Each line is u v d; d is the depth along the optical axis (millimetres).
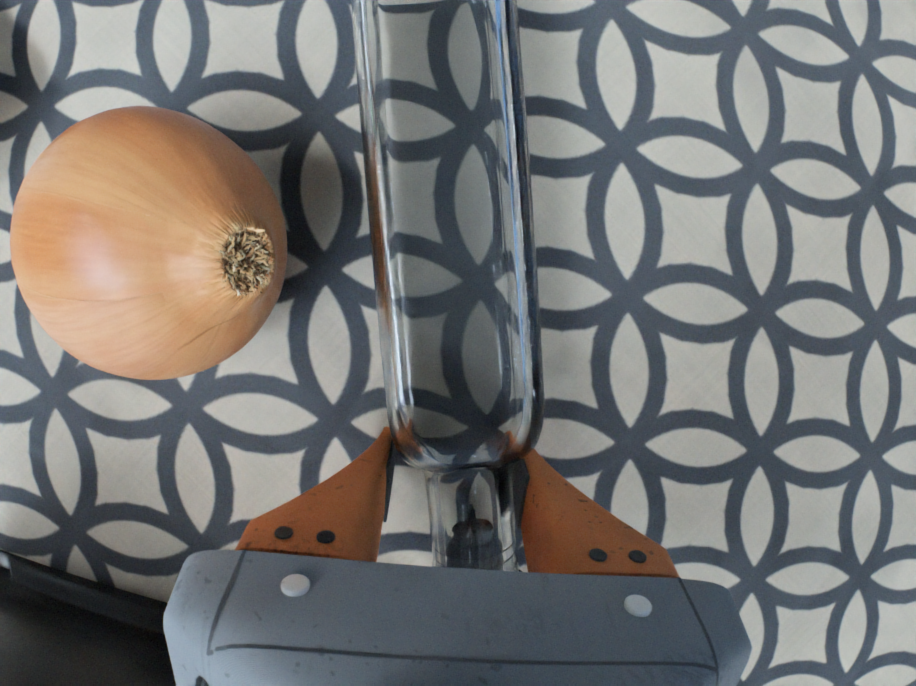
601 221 212
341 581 113
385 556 219
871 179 215
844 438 223
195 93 202
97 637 184
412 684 92
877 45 210
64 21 197
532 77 206
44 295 133
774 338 218
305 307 210
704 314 216
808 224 215
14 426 209
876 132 213
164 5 198
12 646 160
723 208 213
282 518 140
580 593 116
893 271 219
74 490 212
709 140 211
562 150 209
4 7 194
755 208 214
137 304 135
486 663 97
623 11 206
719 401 219
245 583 109
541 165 209
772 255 216
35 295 135
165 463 212
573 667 97
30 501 211
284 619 102
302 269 209
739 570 226
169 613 105
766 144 212
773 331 218
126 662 173
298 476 215
